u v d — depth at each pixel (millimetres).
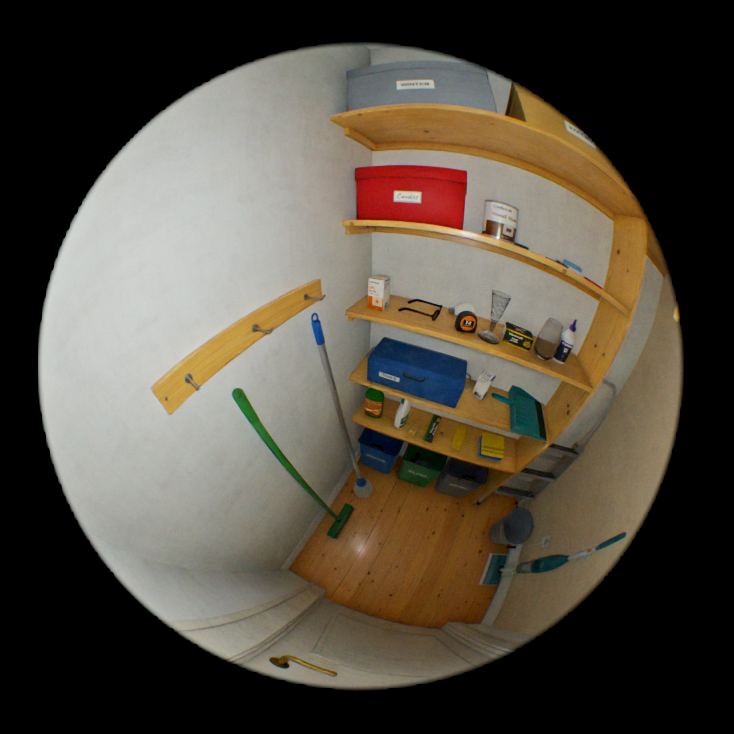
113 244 77
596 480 402
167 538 191
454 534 1021
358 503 1277
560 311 520
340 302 691
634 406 276
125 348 151
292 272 444
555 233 374
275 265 390
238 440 423
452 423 1094
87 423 79
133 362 169
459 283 698
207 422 331
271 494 594
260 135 174
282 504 677
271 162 241
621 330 242
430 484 1366
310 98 163
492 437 917
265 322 403
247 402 400
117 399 143
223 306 310
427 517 1160
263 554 590
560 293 485
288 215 357
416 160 460
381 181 418
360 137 373
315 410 747
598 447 495
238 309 345
